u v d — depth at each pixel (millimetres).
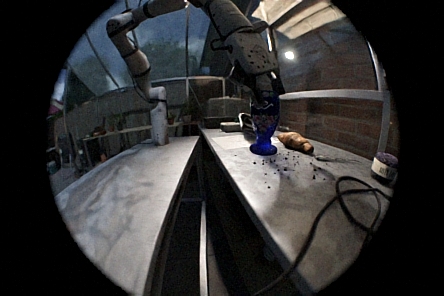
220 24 147
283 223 83
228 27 144
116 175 241
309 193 115
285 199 115
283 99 560
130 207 145
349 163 161
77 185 134
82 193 120
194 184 1363
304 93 401
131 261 55
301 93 418
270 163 217
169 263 403
